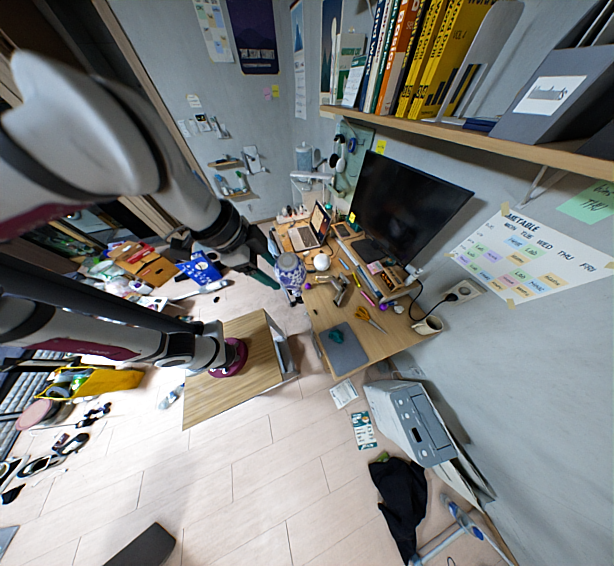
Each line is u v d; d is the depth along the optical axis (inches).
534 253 14.67
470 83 15.12
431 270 25.61
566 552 19.49
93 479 36.11
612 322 12.01
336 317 29.22
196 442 39.52
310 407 43.11
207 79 50.13
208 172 69.92
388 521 29.21
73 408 44.56
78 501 34.15
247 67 50.92
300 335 55.48
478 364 23.01
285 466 36.53
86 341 8.32
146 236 94.69
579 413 15.04
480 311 20.62
